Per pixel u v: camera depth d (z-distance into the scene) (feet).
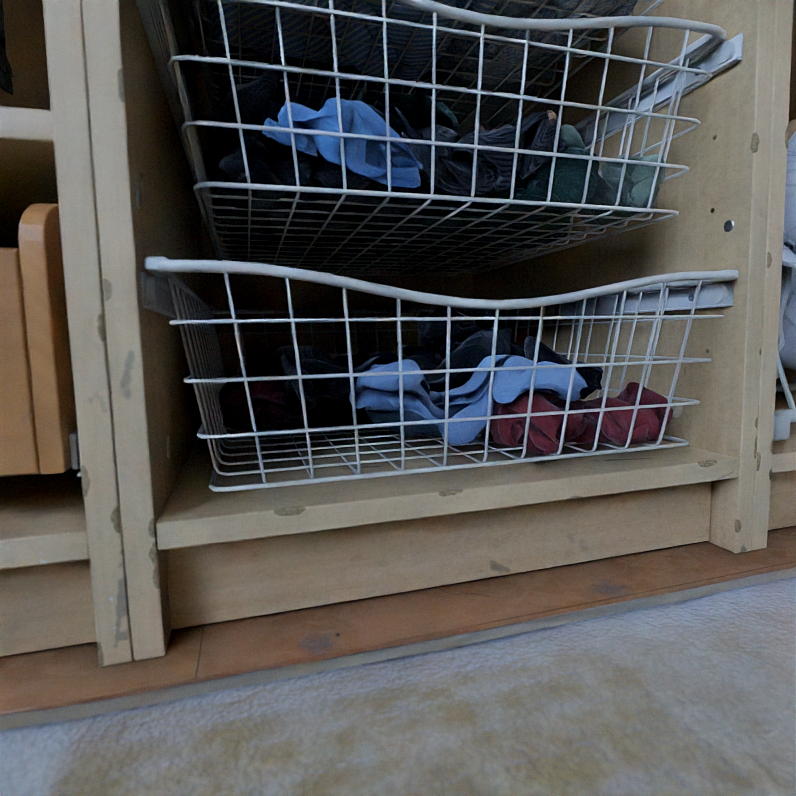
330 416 1.839
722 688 0.930
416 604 1.287
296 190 1.203
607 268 2.012
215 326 2.794
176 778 0.762
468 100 2.218
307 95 2.132
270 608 1.238
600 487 1.371
